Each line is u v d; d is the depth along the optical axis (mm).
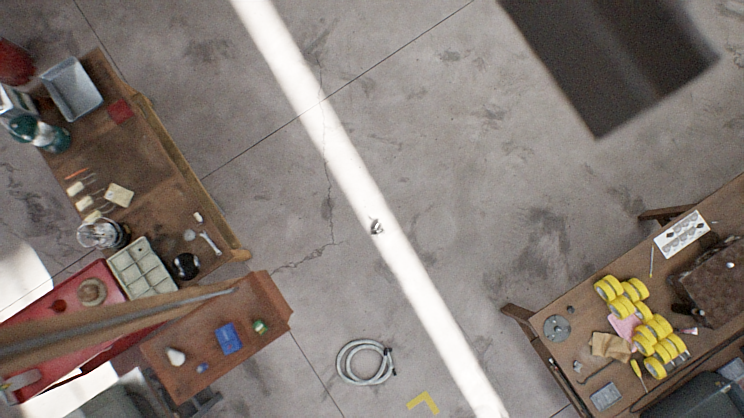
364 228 3731
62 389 3667
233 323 2365
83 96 2975
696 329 2823
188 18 3827
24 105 2854
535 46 916
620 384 2817
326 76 3799
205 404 3659
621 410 2809
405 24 3821
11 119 2628
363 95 3790
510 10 920
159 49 3813
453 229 3730
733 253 2724
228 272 3714
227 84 3796
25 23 3826
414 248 3722
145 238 2903
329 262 3717
